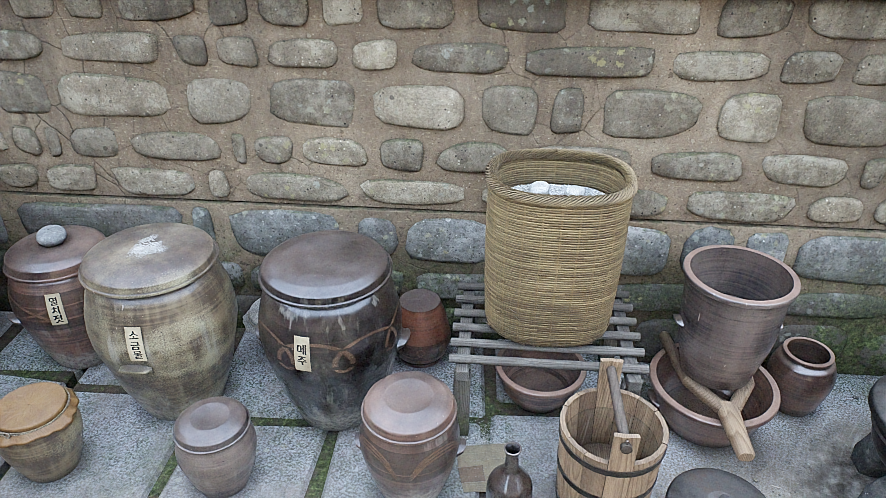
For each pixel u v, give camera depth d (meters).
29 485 1.924
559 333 1.935
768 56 1.983
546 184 1.916
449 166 2.228
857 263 2.276
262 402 2.220
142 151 2.280
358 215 2.354
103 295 1.826
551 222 1.746
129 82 2.168
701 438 2.163
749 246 2.283
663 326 2.476
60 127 2.285
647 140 2.145
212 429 1.778
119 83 2.169
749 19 1.920
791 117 2.071
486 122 2.149
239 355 2.423
